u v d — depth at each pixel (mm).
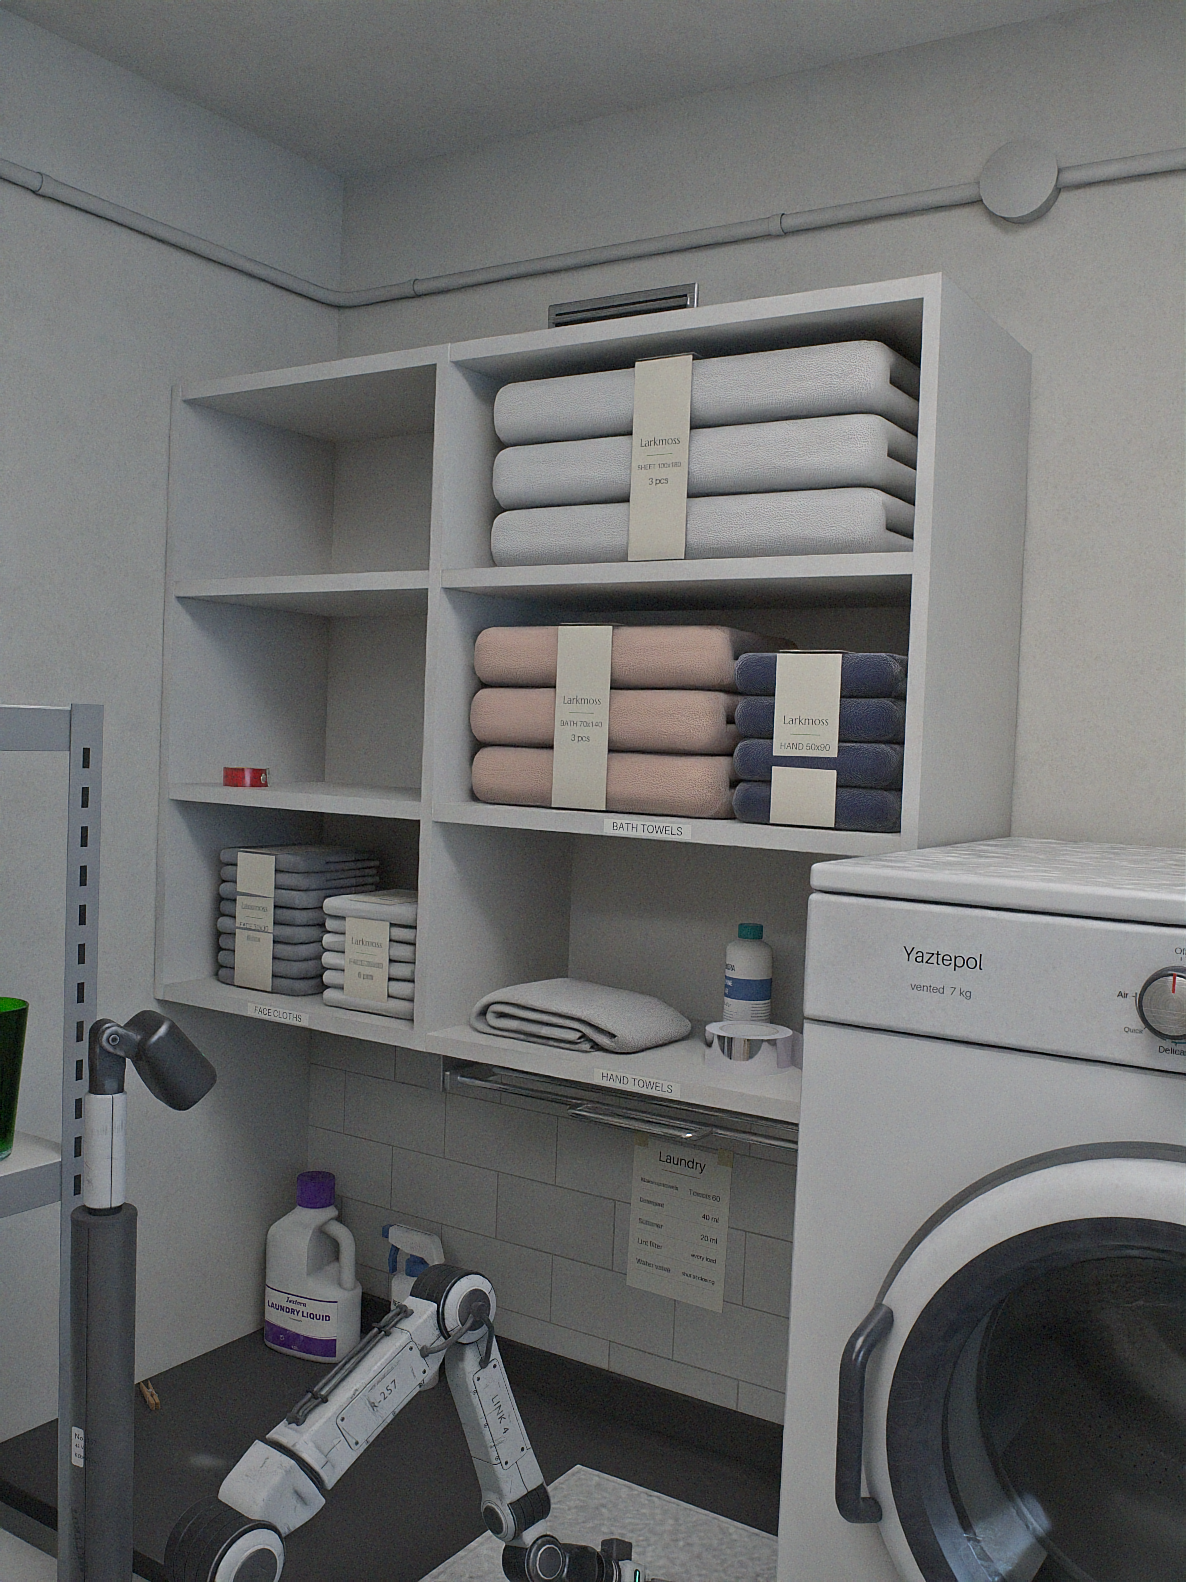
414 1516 1677
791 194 1808
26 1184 1334
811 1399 1149
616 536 1597
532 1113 2031
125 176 1870
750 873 1832
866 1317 1064
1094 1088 1027
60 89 1777
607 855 1948
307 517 2165
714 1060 1589
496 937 1837
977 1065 1074
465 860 1773
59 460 1811
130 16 1715
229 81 1888
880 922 1110
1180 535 1561
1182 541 1560
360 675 2186
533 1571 1332
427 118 1987
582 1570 1370
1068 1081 1037
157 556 1953
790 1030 1620
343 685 2205
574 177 1986
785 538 1486
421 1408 1952
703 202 1877
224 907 1984
